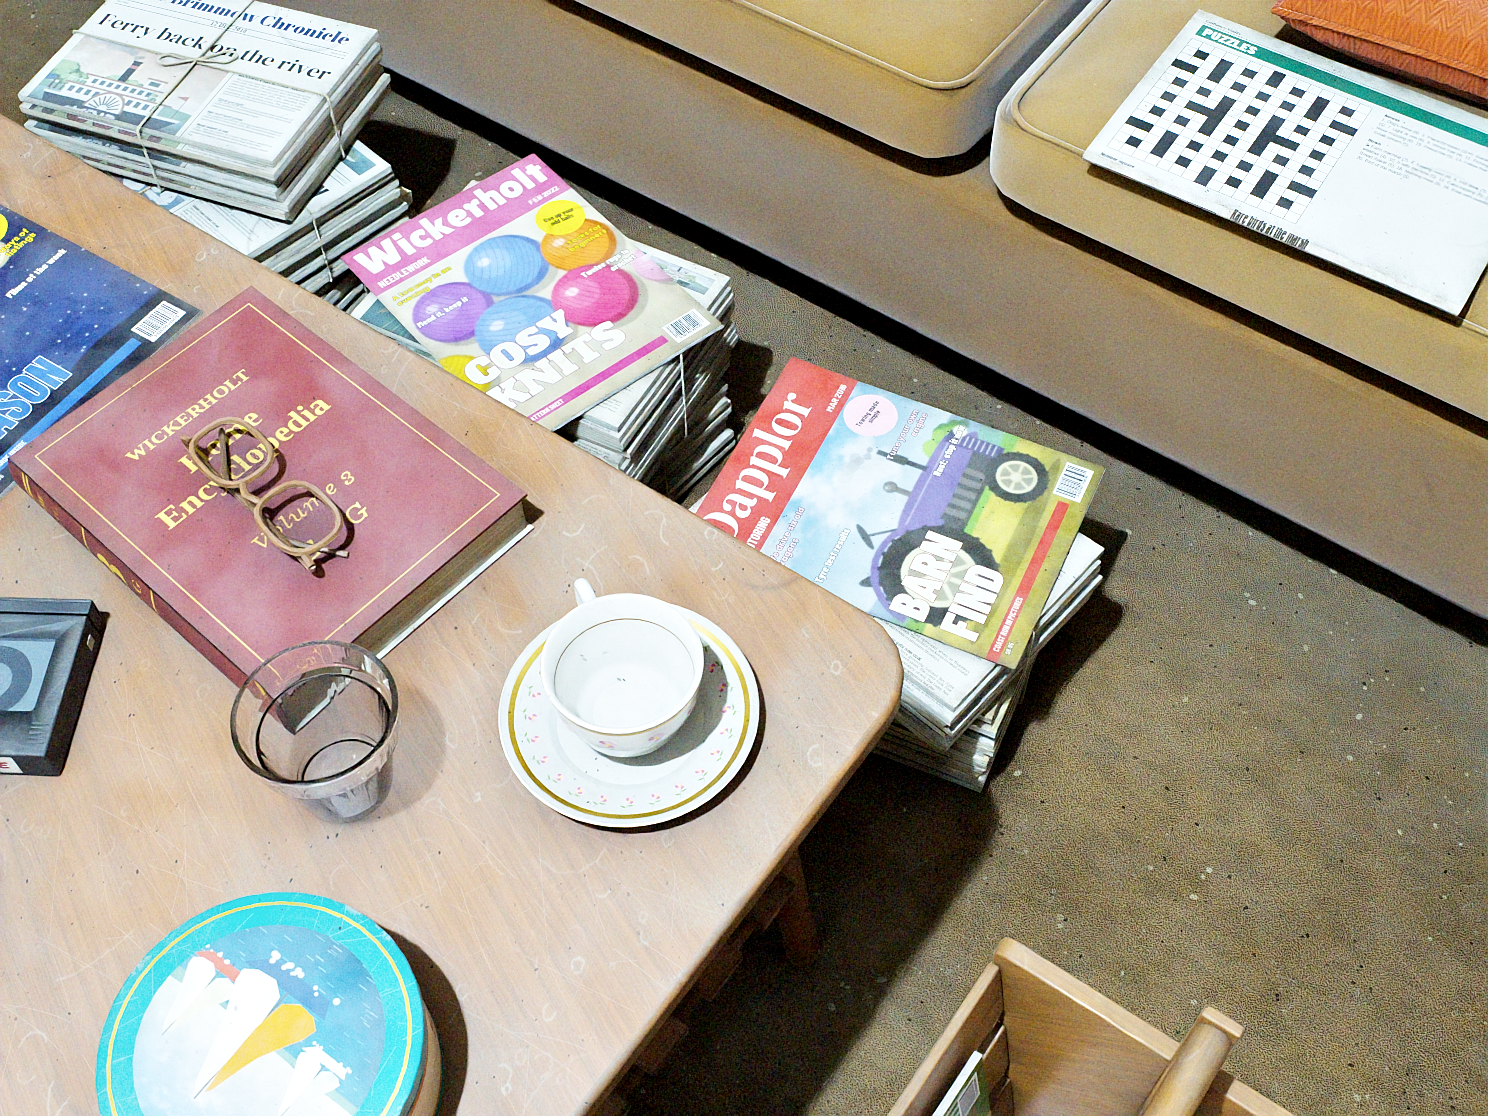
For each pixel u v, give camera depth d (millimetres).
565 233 1475
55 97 1489
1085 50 1316
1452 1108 1241
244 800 904
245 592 938
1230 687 1453
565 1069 817
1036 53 1367
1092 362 1435
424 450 994
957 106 1309
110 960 852
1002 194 1380
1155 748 1420
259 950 784
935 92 1304
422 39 1696
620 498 1017
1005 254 1404
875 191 1445
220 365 1036
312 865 881
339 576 943
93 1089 814
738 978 1310
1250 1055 1268
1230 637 1482
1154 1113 856
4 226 1156
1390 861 1357
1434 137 1224
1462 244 1159
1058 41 1335
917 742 1376
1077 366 1449
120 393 1024
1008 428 1622
